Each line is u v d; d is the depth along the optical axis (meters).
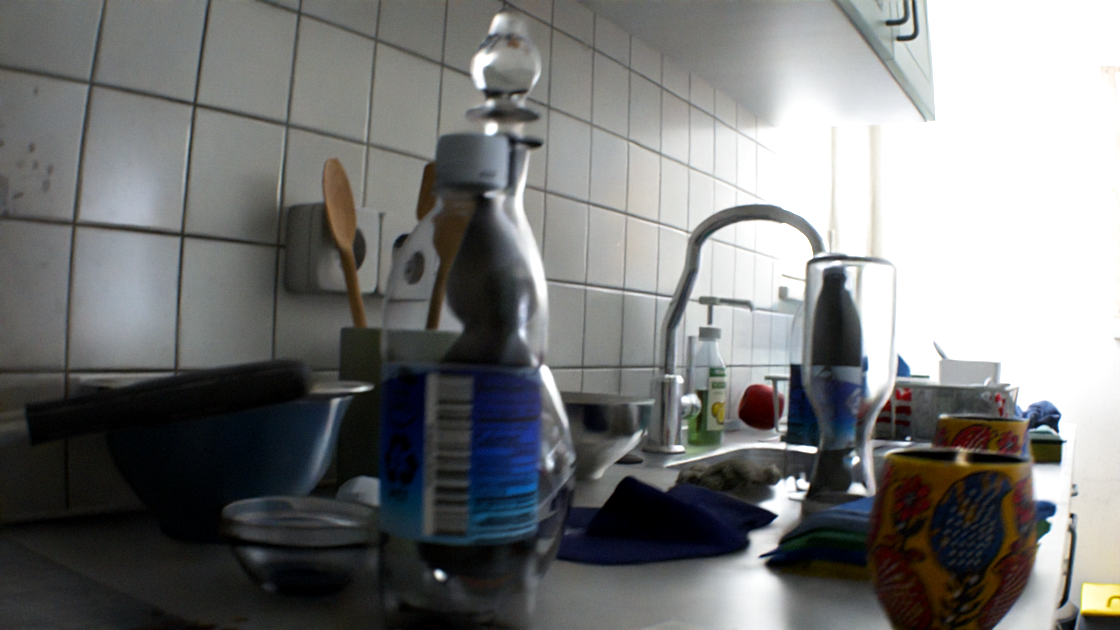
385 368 0.416
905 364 1.694
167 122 0.657
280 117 0.756
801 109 1.623
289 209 0.773
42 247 0.572
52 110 0.567
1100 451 2.197
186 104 0.671
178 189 0.673
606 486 0.900
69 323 0.596
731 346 1.619
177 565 0.505
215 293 0.711
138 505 0.643
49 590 0.407
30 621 0.356
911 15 1.430
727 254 1.589
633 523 0.647
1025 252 2.315
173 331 0.677
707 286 1.520
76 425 0.382
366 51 0.838
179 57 0.660
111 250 0.624
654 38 1.284
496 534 0.403
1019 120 2.311
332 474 0.830
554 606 0.481
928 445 1.424
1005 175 2.339
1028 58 2.286
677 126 1.407
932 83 1.584
